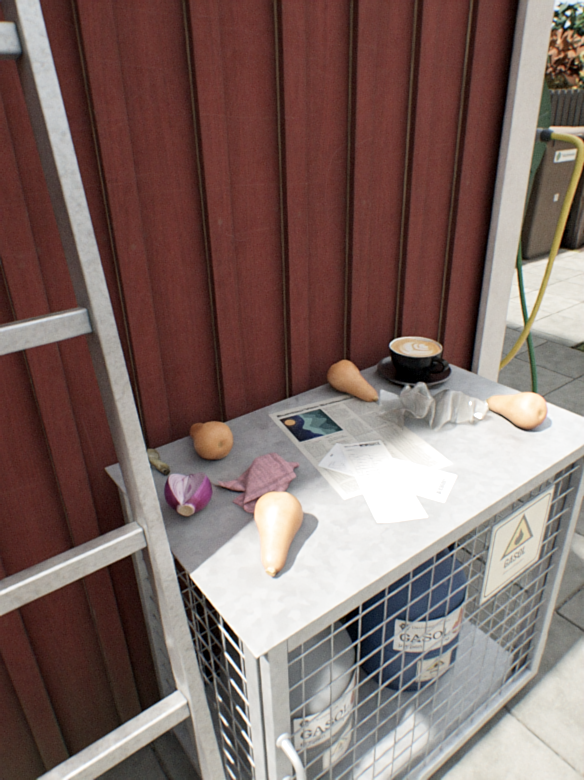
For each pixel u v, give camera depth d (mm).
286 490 903
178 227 929
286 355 1165
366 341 1303
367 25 981
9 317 821
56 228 817
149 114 838
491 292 1456
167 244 928
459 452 984
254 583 732
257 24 887
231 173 952
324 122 1026
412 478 920
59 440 912
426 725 1244
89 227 593
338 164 1078
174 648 767
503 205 1357
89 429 962
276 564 732
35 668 1043
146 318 928
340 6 962
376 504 865
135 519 729
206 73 845
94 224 847
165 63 826
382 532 810
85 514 991
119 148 809
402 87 1104
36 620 1033
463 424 1066
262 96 935
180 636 749
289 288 1087
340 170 1086
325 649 1063
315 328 1193
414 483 909
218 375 1078
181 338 1007
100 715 1216
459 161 1257
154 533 700
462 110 1215
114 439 696
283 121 956
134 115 826
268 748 760
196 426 1015
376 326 1306
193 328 1015
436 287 1387
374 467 949
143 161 857
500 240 1400
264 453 998
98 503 1025
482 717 1224
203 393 1079
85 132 795
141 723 766
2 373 843
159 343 984
